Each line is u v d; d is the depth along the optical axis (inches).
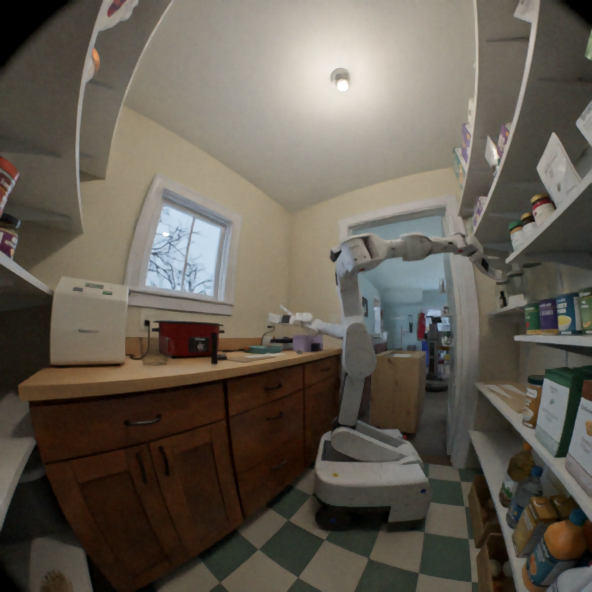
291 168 50.54
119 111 9.85
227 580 11.91
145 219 28.85
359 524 25.08
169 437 16.41
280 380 34.93
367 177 53.74
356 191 60.58
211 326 33.67
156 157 28.02
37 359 12.09
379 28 10.63
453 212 42.44
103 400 11.16
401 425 57.22
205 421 20.97
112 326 16.46
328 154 44.89
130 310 27.96
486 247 35.04
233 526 20.11
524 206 19.31
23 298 8.94
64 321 11.19
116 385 11.94
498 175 15.86
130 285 27.52
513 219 23.61
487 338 37.43
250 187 55.96
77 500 5.64
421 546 17.38
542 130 6.94
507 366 33.74
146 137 24.32
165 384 16.41
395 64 17.22
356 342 31.83
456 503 24.74
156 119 24.00
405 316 232.37
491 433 32.15
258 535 21.97
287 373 36.88
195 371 20.30
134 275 28.19
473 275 39.53
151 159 27.14
